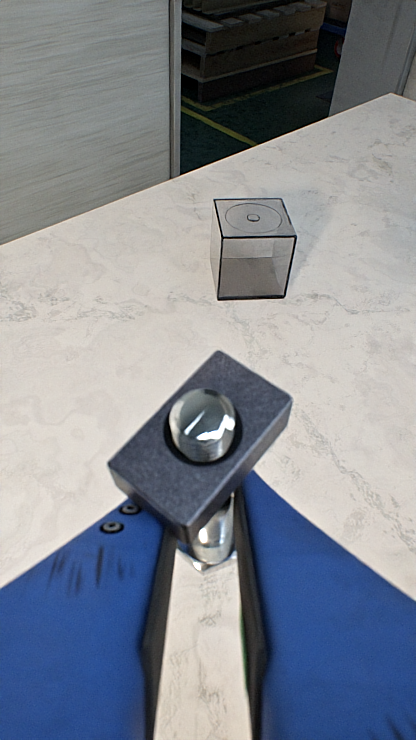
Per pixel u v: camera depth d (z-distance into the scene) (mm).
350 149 853
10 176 964
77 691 57
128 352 515
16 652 63
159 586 78
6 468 420
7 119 903
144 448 99
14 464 423
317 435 455
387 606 73
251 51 3134
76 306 560
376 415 473
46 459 427
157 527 97
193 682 322
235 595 359
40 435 443
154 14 975
